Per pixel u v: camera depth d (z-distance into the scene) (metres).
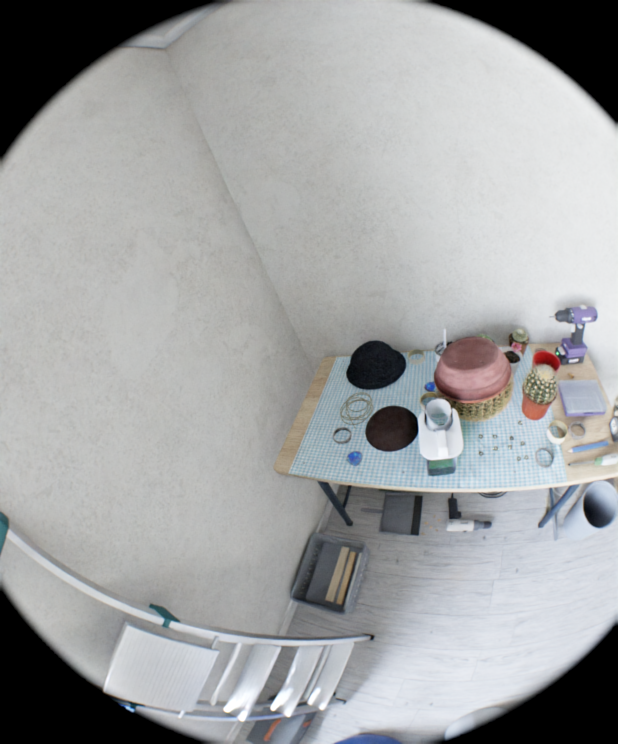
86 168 0.321
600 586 0.402
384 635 0.801
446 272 0.819
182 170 0.611
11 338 0.248
